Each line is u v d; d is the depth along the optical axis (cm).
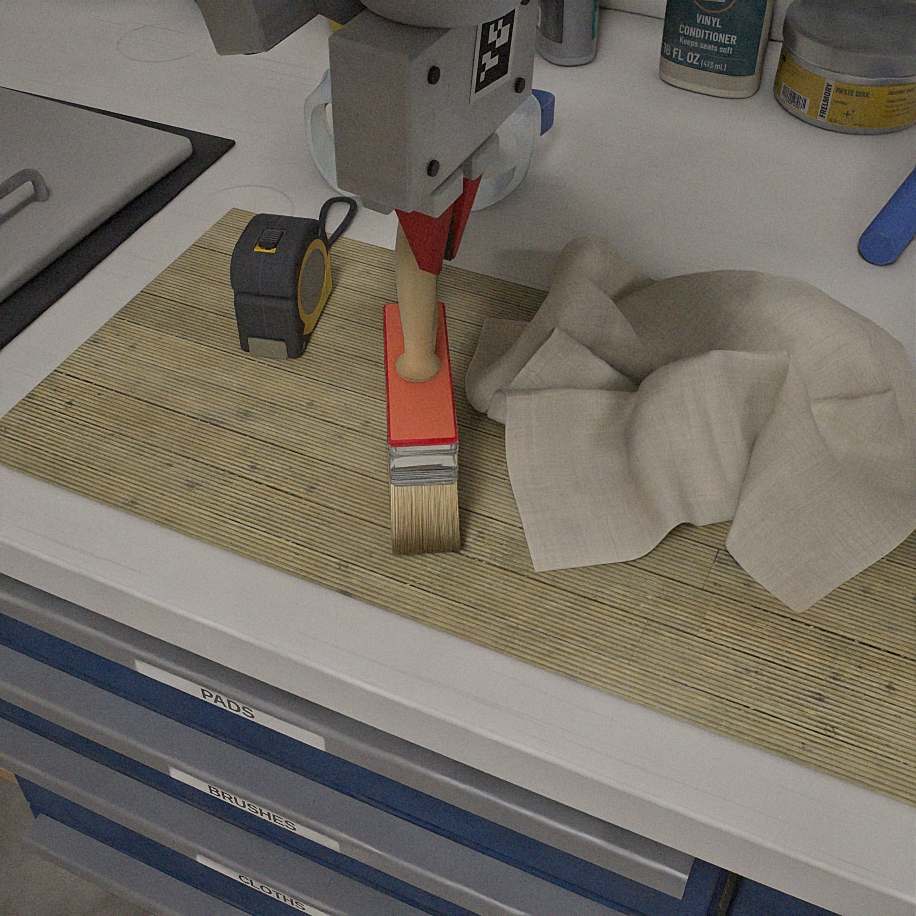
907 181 77.7
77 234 75.5
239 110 89.8
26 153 81.5
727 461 59.3
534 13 45.8
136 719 69.5
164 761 67.9
